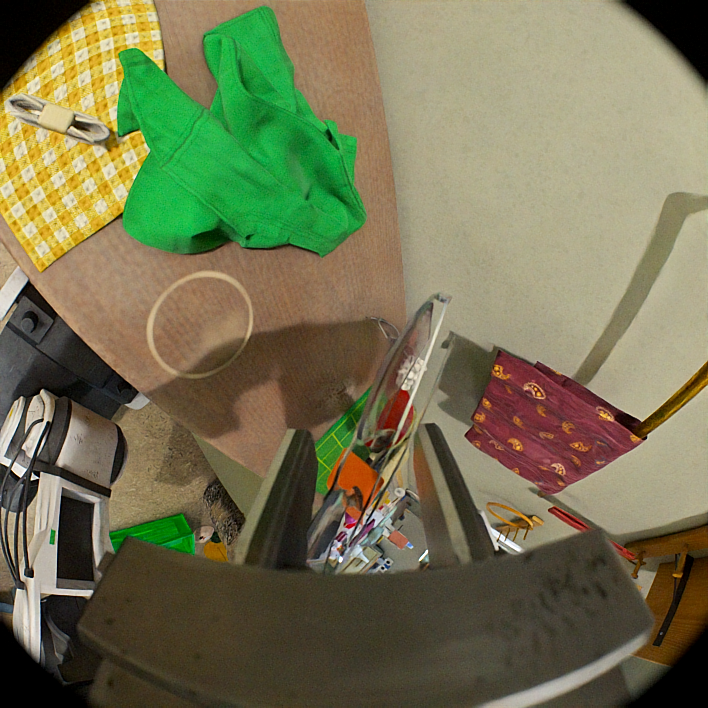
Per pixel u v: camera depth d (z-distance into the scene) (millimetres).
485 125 197
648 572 367
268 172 168
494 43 126
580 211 191
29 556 147
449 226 321
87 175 98
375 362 481
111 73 69
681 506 231
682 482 220
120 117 90
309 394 384
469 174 251
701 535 184
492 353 420
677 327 165
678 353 175
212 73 112
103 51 55
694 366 162
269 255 238
